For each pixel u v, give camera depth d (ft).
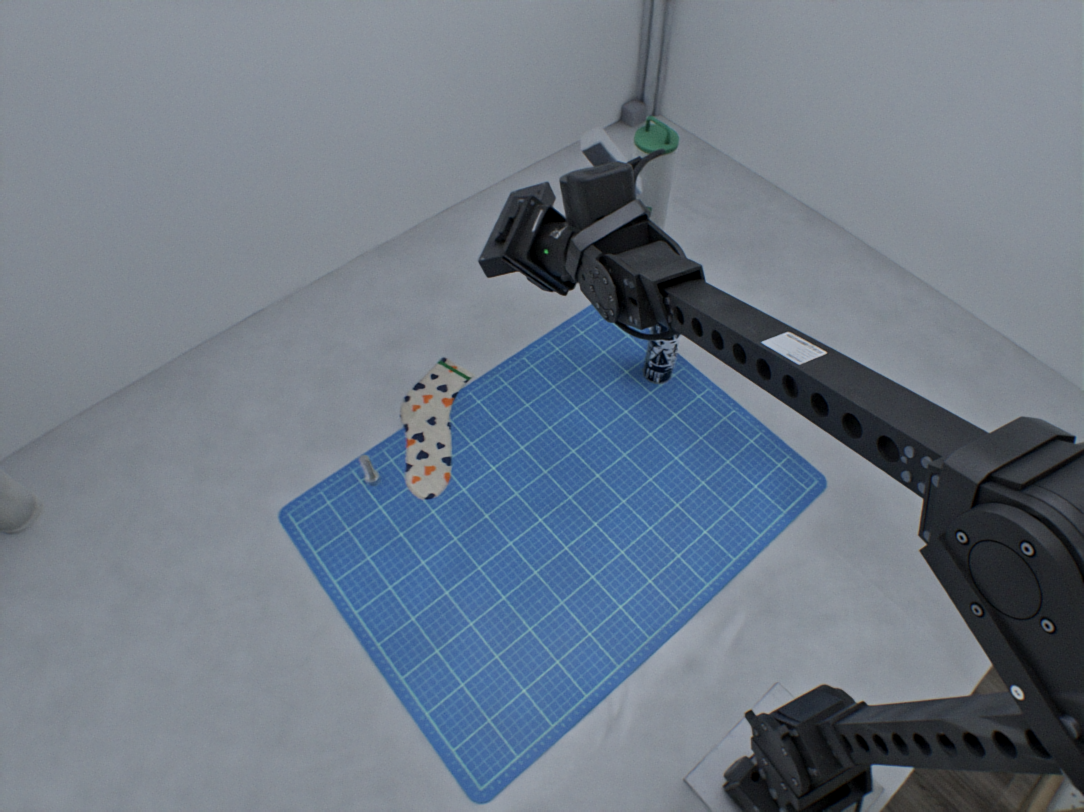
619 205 2.018
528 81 3.790
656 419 3.165
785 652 2.562
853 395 1.212
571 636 2.603
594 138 2.271
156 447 3.109
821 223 3.947
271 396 3.270
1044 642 0.835
